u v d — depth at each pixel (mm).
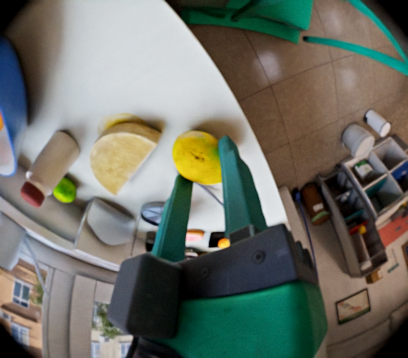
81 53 95
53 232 237
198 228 403
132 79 131
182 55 118
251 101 999
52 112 137
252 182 111
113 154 170
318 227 1659
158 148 203
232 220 77
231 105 161
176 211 147
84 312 234
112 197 288
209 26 616
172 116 169
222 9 437
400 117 796
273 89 918
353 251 907
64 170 163
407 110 671
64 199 221
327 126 1111
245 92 949
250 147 207
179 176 184
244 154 216
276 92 933
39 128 148
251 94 959
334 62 668
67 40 77
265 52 724
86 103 141
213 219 365
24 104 87
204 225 390
